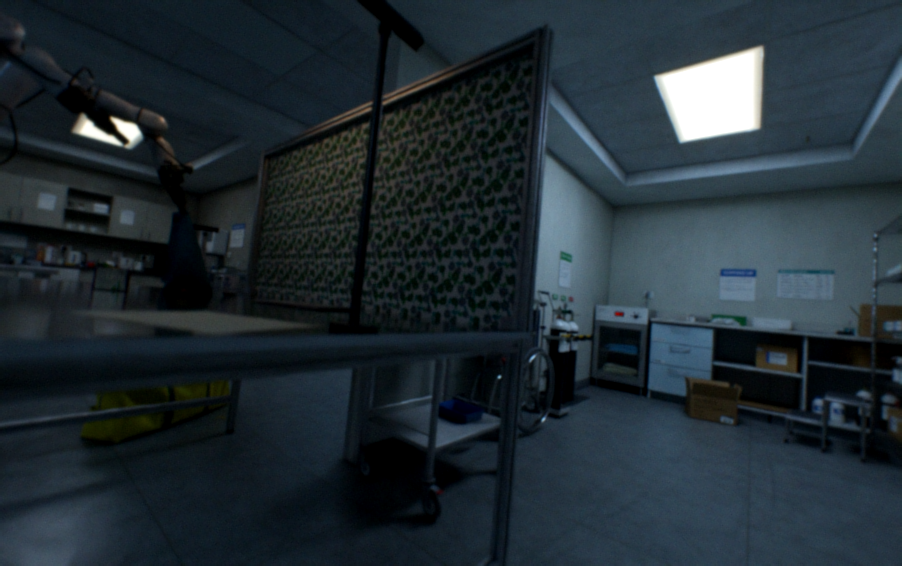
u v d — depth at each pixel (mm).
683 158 3747
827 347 3653
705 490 1974
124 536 1240
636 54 2330
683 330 3956
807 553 1493
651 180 4104
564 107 2882
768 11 1923
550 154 3515
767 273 4010
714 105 2793
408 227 1407
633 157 3839
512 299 1084
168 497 1480
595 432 2771
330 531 1362
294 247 1966
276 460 1874
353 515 1472
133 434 1957
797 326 3801
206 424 2254
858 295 3569
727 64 2342
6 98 1099
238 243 5344
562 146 3390
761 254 4059
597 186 4371
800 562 1431
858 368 3161
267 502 1507
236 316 693
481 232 1182
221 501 1485
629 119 3104
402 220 1433
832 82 2425
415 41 713
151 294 1172
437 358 753
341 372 4022
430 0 1866
